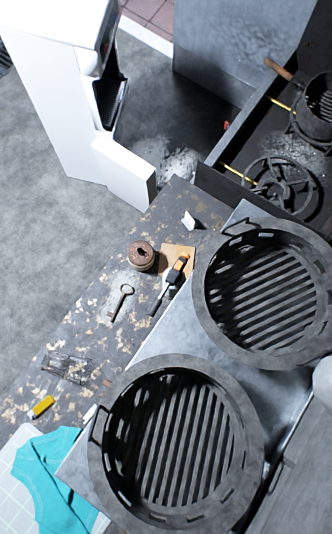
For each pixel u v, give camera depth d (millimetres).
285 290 795
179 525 638
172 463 709
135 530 621
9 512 1084
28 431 1136
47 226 2213
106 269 1269
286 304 777
